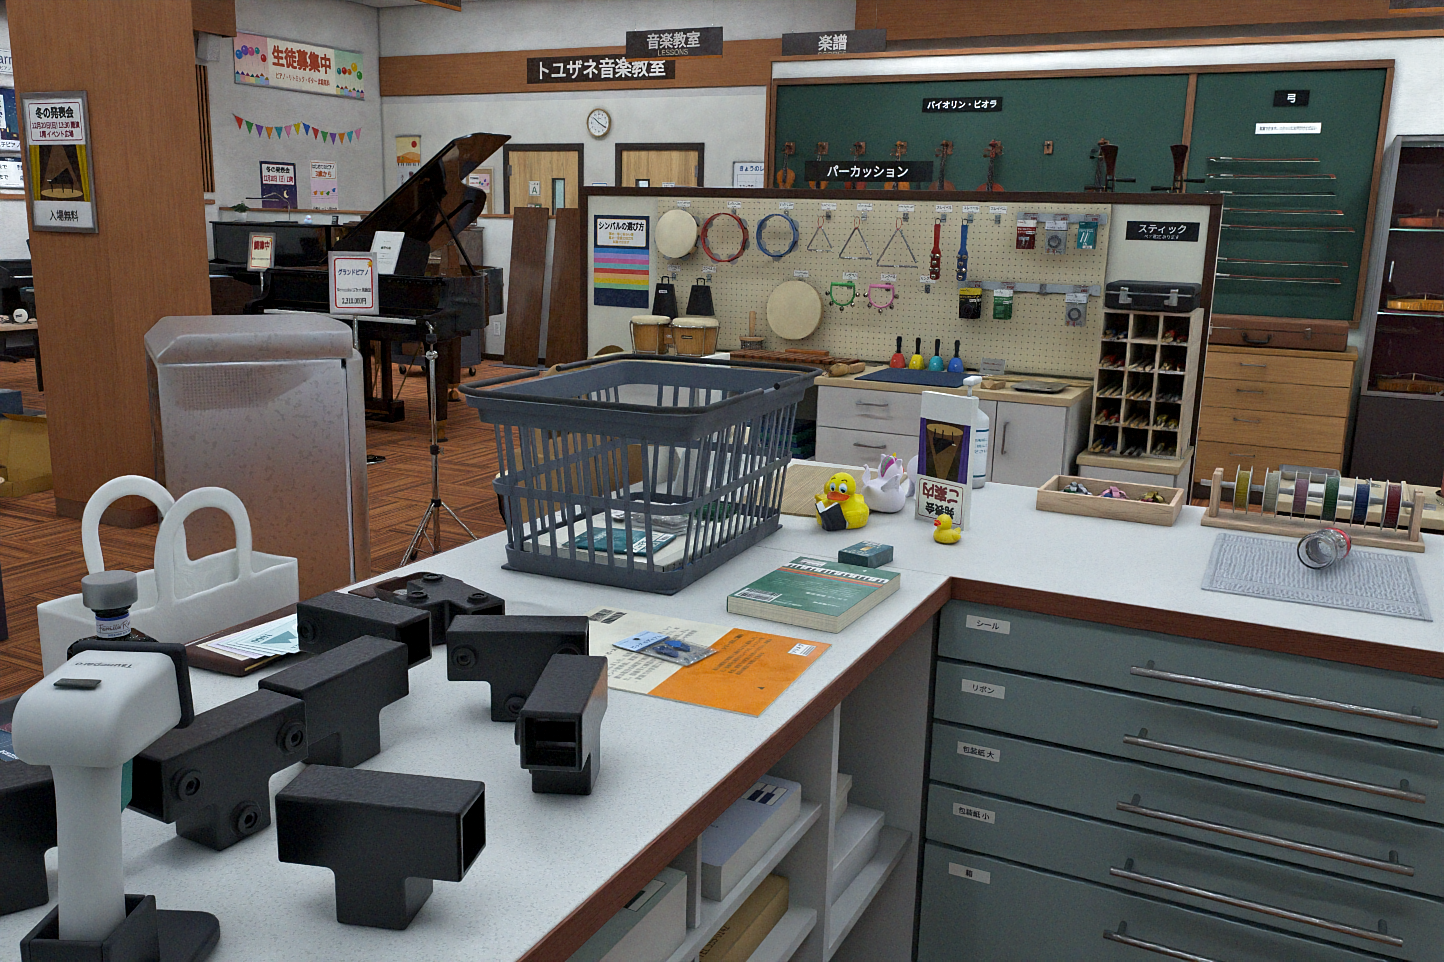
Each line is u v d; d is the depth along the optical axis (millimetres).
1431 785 1442
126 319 5060
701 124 12713
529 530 1847
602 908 875
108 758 682
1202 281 4508
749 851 1243
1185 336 4303
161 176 5130
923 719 1736
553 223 10826
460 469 6560
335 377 4042
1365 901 1500
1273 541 1875
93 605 963
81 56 4810
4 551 4831
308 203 13713
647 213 5515
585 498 1551
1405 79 5890
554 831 951
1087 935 1673
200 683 1227
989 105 6773
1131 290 4272
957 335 4946
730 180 12680
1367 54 5942
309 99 13548
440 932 814
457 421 8048
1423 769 1443
